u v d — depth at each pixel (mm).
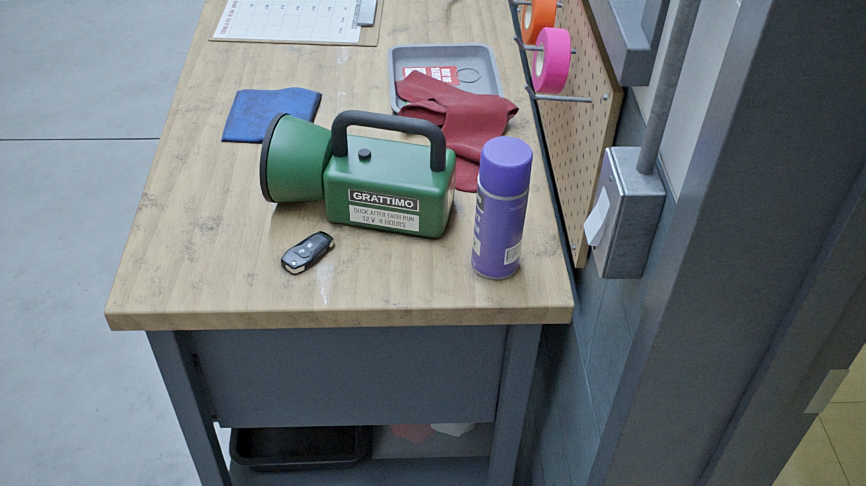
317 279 1086
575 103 1055
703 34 662
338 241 1138
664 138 762
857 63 560
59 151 2686
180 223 1158
